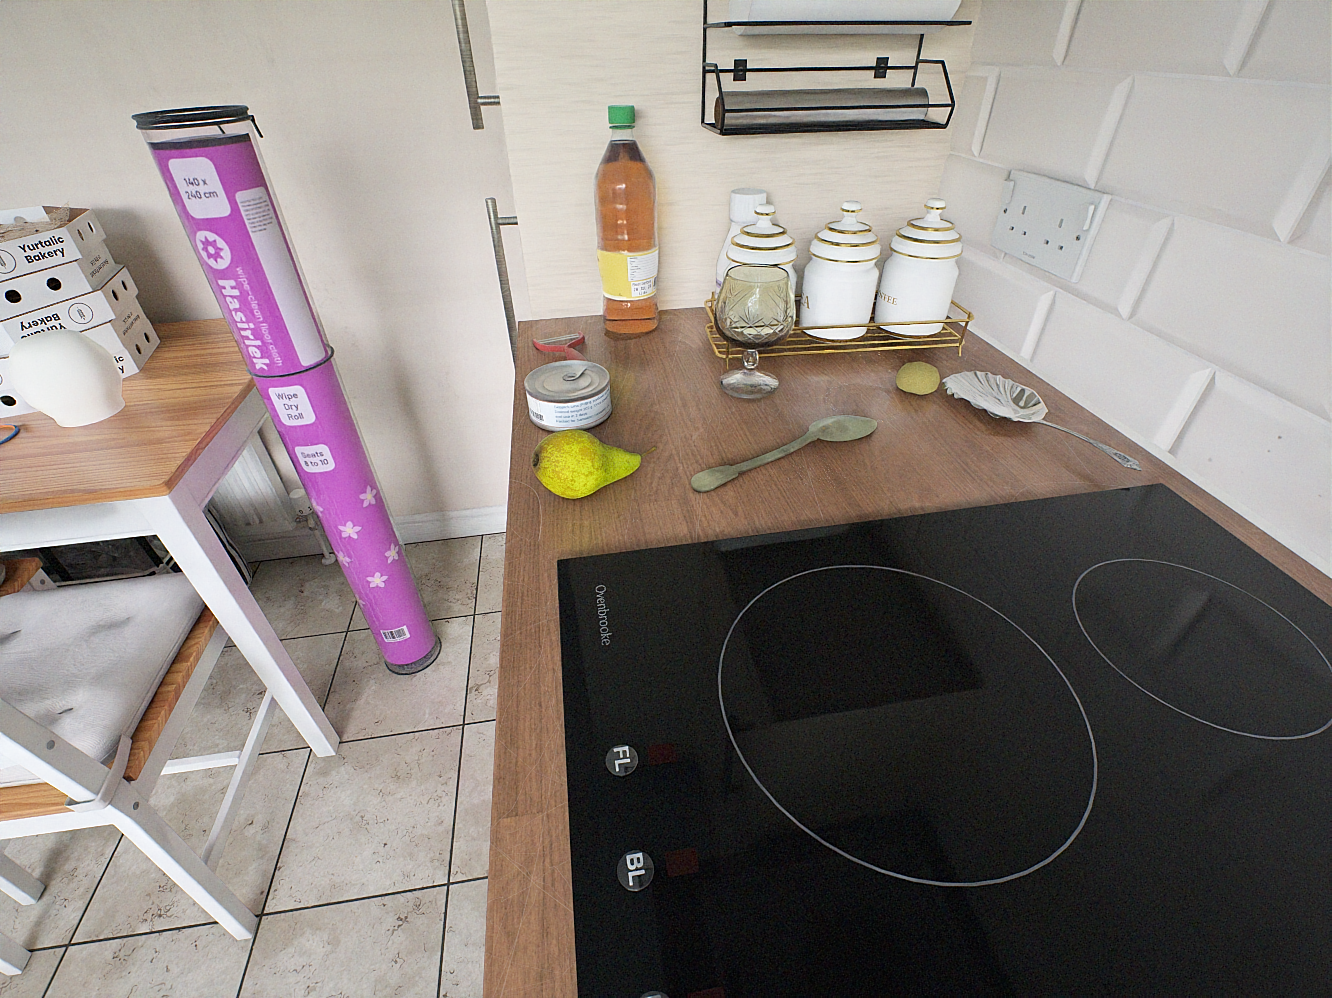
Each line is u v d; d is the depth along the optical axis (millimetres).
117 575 1311
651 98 708
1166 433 544
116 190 1197
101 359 961
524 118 699
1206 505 491
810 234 837
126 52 1074
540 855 288
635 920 261
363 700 1399
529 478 538
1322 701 337
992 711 339
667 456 563
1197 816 289
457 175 1288
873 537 459
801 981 242
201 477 954
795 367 709
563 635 389
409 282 1403
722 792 306
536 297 827
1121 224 561
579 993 241
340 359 1484
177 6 1049
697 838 288
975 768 313
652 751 324
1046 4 610
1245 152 449
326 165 1236
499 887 277
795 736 330
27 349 897
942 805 298
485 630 1561
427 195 1301
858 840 286
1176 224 511
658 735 332
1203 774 306
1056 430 588
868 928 257
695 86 708
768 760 319
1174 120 499
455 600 1647
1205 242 487
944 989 239
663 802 302
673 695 352
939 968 245
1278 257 437
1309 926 251
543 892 275
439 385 1568
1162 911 258
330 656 1501
